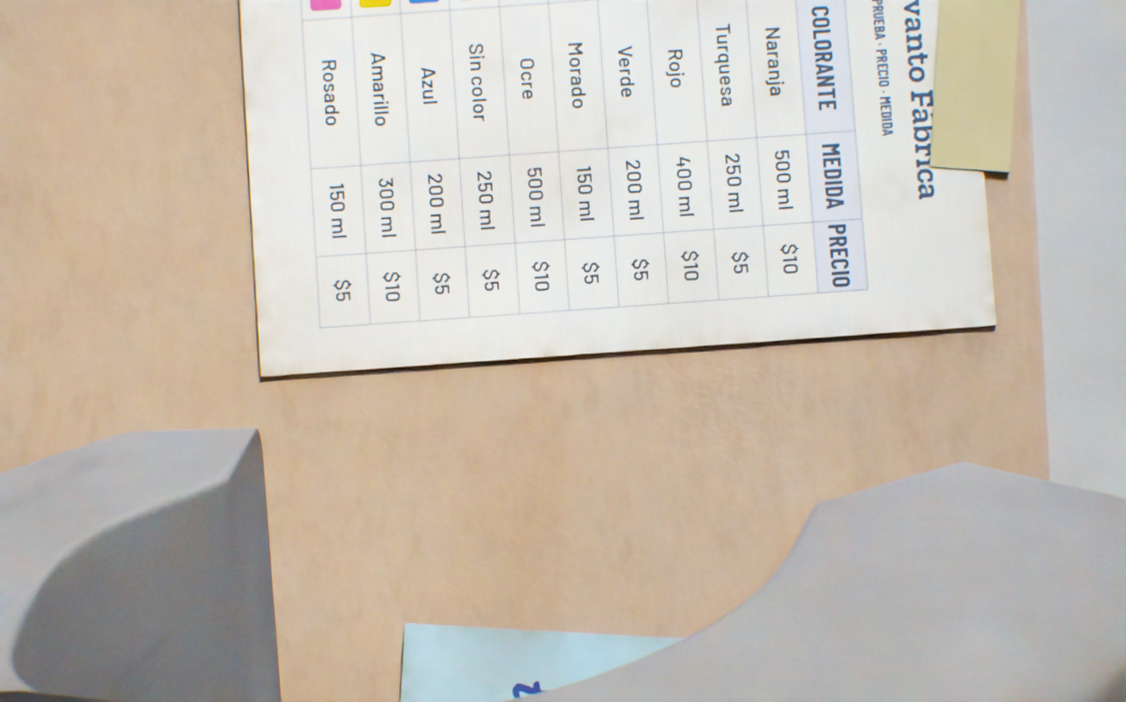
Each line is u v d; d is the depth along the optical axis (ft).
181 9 2.489
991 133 2.462
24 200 2.473
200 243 2.468
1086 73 2.472
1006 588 0.745
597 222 2.460
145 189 2.473
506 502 2.441
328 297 2.456
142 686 0.813
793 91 2.469
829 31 2.474
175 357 2.458
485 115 2.471
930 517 0.808
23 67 2.485
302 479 2.446
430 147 2.468
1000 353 2.449
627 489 2.441
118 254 2.467
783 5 2.477
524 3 2.480
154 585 0.813
